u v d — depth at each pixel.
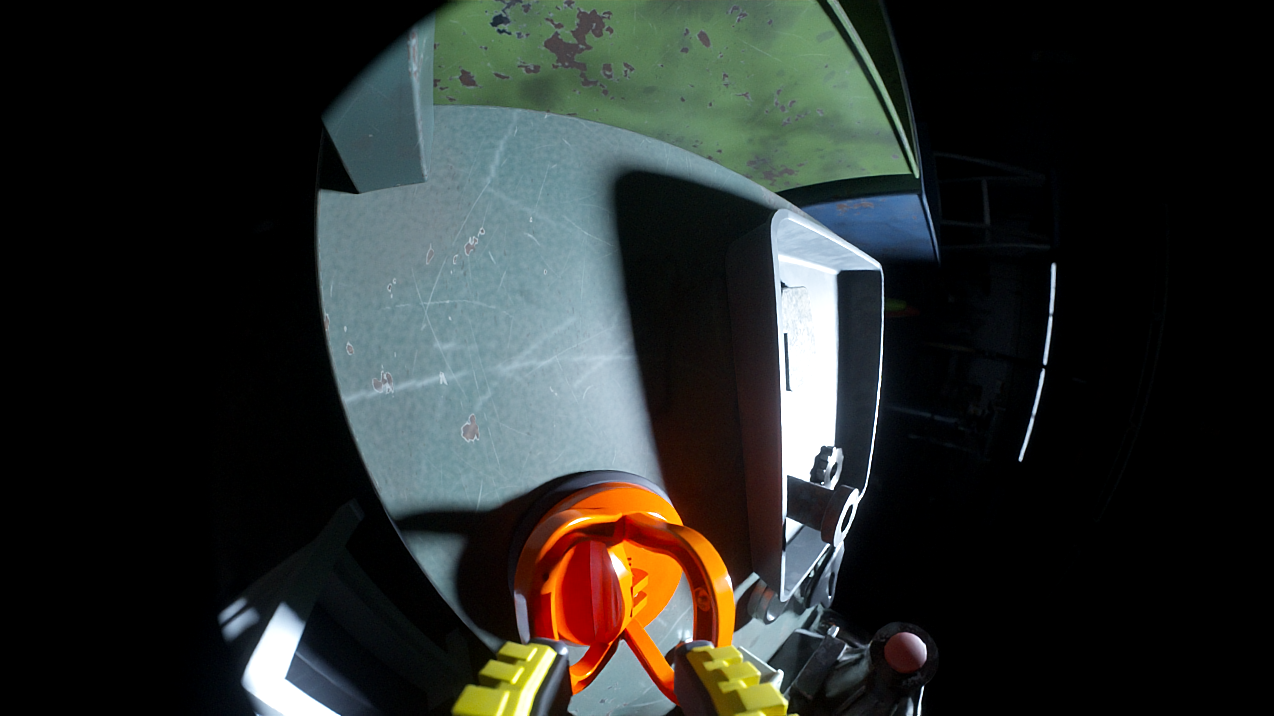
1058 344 4.118
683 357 0.166
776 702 0.053
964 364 6.359
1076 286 2.334
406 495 0.068
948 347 4.724
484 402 0.090
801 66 0.089
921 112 0.345
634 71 0.087
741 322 0.174
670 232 0.129
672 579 0.168
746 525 0.274
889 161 0.207
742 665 0.070
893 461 4.745
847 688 0.291
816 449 0.351
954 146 1.409
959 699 4.281
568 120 0.061
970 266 4.707
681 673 0.071
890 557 10.388
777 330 0.150
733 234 0.162
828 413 0.353
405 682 0.182
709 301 0.167
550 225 0.084
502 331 0.087
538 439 0.114
